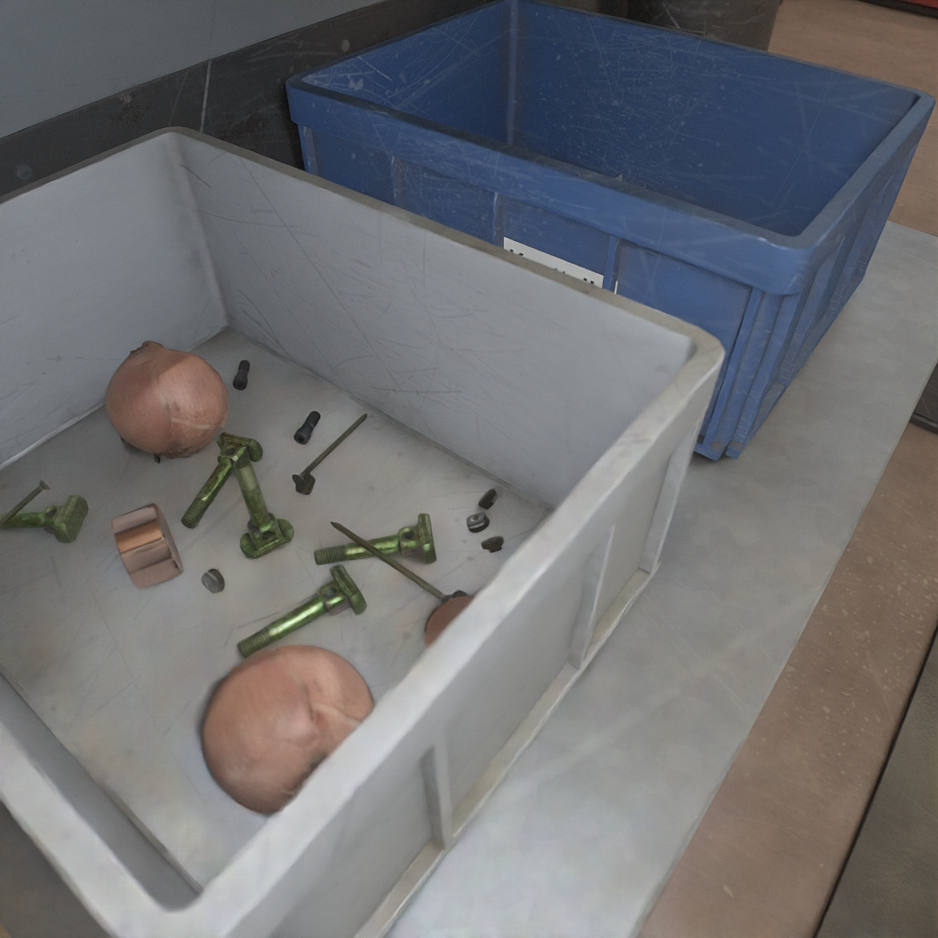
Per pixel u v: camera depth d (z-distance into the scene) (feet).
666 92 2.099
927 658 2.056
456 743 0.903
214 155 1.486
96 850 0.574
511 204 1.545
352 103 1.624
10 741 0.635
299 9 2.300
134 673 1.241
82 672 1.241
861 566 2.307
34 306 1.470
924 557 2.328
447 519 1.471
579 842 1.094
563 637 1.114
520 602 0.746
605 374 1.172
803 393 1.788
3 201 1.331
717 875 1.701
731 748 1.190
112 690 1.219
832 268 1.471
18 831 1.096
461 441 1.546
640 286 1.465
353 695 1.009
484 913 1.028
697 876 1.700
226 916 0.543
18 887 1.041
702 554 1.459
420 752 0.710
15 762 0.622
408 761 0.693
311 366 1.759
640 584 1.334
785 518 1.520
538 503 1.495
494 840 1.097
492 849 1.088
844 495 1.563
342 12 2.438
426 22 2.755
